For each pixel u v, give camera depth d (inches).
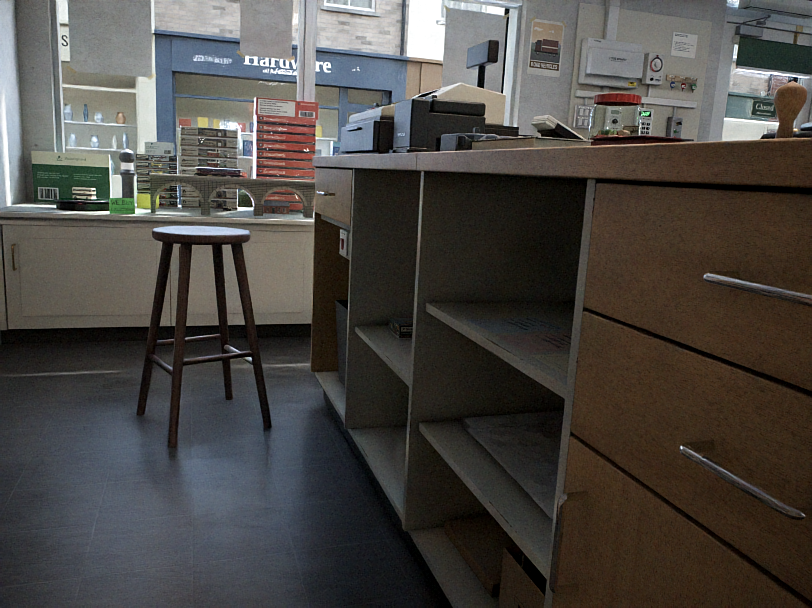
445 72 169.39
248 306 87.36
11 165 131.72
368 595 55.87
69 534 62.51
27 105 140.18
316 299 99.75
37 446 80.90
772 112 199.26
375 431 79.93
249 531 64.65
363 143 73.44
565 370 36.95
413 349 55.10
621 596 28.54
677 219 25.05
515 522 40.75
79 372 109.28
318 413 96.67
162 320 129.23
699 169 23.29
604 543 29.68
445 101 62.39
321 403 100.84
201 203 132.38
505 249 55.64
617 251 28.58
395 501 63.20
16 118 135.92
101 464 77.06
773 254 20.94
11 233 118.52
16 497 68.70
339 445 85.87
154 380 107.29
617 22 174.53
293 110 151.46
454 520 58.08
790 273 20.36
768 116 199.11
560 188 56.06
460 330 47.53
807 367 19.83
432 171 49.08
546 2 169.93
